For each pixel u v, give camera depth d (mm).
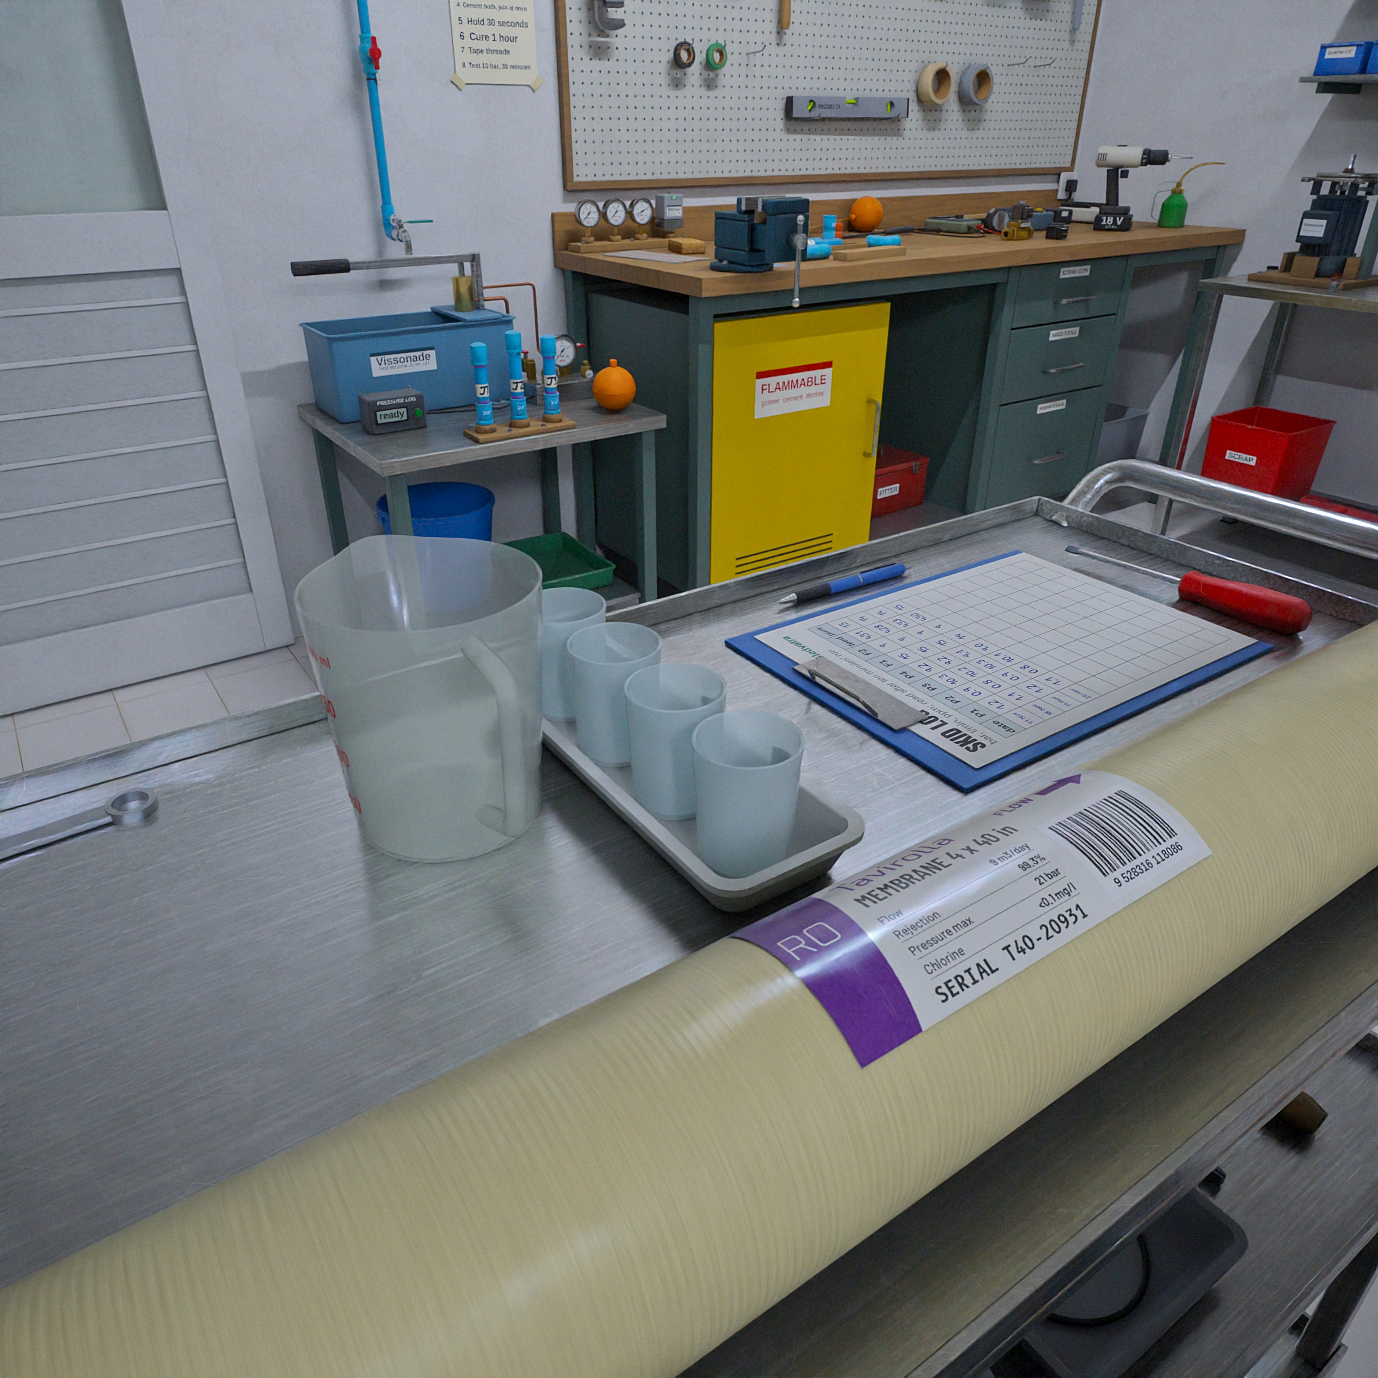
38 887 501
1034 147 3423
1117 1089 395
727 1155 258
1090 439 3227
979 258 2585
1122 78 3389
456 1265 227
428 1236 230
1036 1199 354
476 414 2340
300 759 602
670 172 2722
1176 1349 642
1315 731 421
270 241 2273
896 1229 345
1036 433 3061
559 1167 245
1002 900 327
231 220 2215
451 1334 221
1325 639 742
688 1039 276
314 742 619
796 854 516
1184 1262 687
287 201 2261
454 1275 226
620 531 2890
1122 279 2998
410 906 488
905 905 322
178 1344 208
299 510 2550
